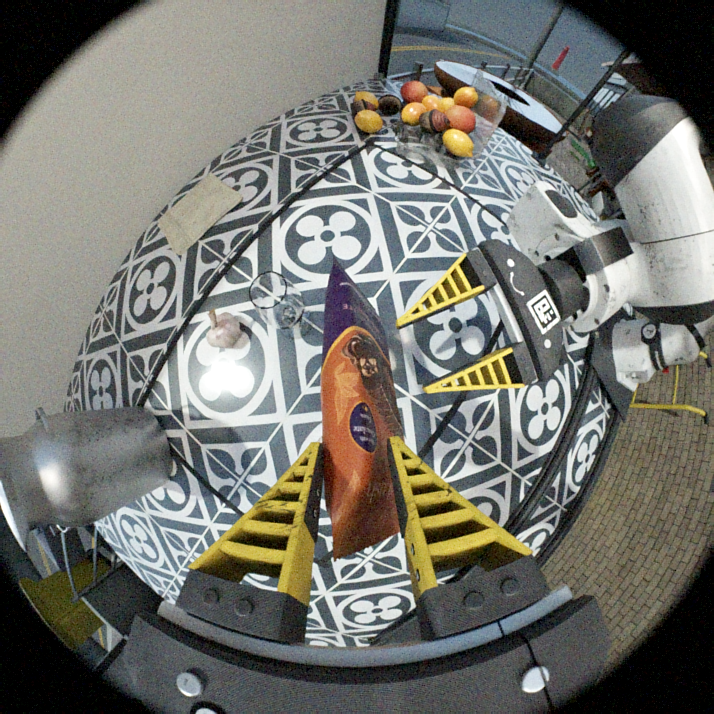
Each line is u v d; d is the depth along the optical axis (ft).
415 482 0.210
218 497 0.961
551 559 2.108
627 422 2.330
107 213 0.733
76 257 0.673
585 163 5.489
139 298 1.063
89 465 0.415
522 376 0.391
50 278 0.528
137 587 2.442
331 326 0.432
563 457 0.958
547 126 1.368
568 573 1.549
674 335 0.459
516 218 0.487
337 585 0.919
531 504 0.918
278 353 1.062
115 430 0.640
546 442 1.058
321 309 1.093
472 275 0.440
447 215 1.190
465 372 0.420
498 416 1.067
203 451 0.989
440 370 1.082
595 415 1.092
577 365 1.125
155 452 0.831
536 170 1.351
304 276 1.109
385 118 1.314
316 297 1.099
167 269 1.091
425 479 0.211
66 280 0.666
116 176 0.620
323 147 1.232
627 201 0.192
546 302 0.383
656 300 0.215
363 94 1.126
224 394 1.029
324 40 0.699
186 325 1.058
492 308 1.132
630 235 0.261
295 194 1.169
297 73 0.949
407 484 0.207
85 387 0.969
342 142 1.245
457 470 1.028
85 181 0.438
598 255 0.280
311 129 1.262
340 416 0.317
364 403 0.333
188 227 1.097
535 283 0.390
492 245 0.413
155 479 0.795
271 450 1.010
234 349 1.056
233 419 1.018
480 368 0.450
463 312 1.120
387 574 0.939
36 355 0.560
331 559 0.945
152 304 1.063
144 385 1.008
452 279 0.432
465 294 0.425
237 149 1.222
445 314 1.114
